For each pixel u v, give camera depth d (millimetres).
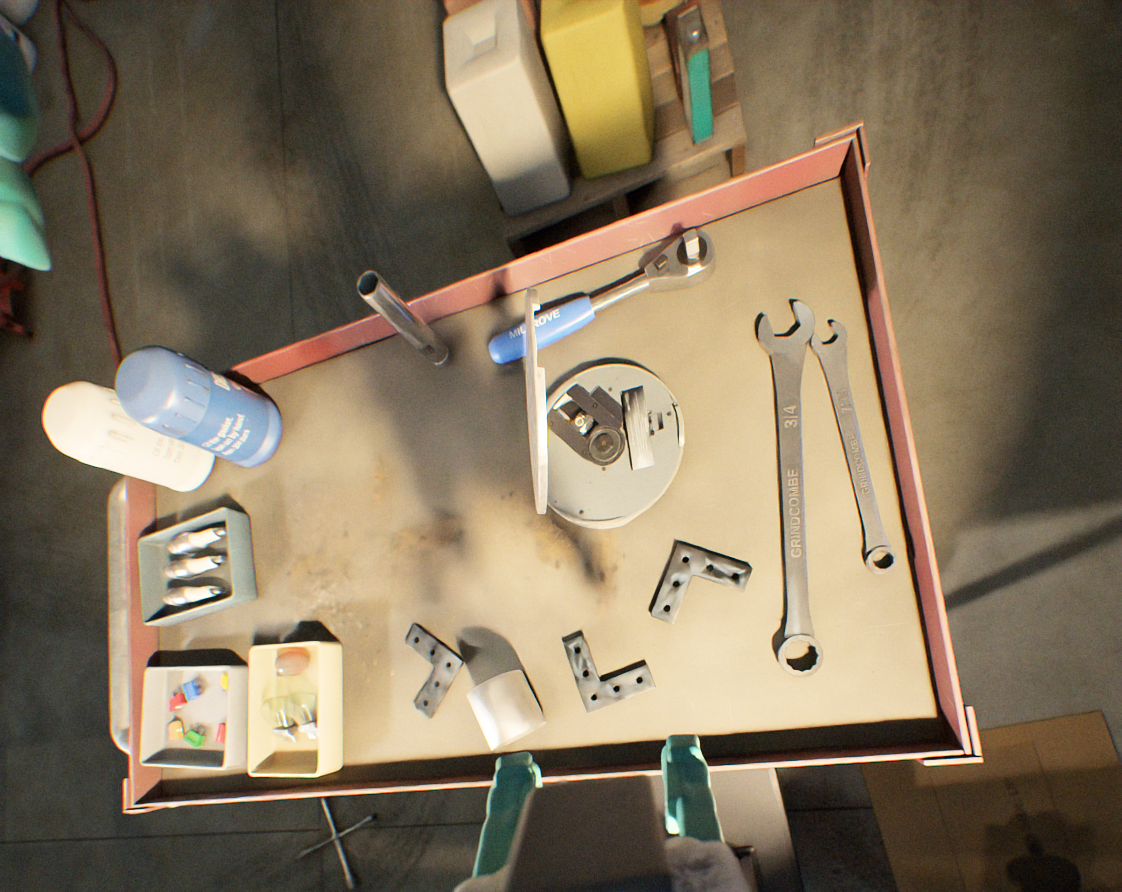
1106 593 913
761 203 302
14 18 2039
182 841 1509
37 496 1822
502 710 279
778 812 812
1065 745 912
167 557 420
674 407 293
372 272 286
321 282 1502
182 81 1748
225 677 384
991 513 972
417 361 365
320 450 385
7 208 102
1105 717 901
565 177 1105
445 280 1375
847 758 250
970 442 991
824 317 286
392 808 1309
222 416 351
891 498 270
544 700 319
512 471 336
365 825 1329
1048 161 985
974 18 1040
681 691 295
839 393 277
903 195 1056
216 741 383
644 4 1070
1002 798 933
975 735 233
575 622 317
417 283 1401
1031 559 949
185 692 395
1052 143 985
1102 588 915
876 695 266
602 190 1121
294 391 397
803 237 292
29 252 108
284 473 394
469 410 349
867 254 270
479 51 931
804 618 272
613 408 310
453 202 1385
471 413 349
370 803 1330
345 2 1552
